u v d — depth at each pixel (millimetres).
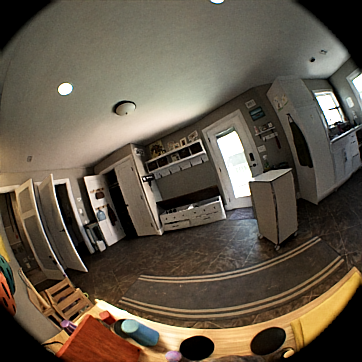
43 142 1206
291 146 1581
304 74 985
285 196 949
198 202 3163
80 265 1544
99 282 1249
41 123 882
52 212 1609
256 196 1280
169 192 3469
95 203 2915
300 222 1068
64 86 683
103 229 2841
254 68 1183
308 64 639
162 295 948
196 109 2359
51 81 525
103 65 735
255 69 1205
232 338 80
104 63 718
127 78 1052
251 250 1202
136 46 668
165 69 1097
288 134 1548
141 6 249
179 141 3251
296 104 1057
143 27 475
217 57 996
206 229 2366
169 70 1130
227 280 911
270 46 642
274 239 996
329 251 348
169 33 600
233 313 487
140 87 1285
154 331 140
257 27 407
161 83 1334
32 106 574
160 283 1168
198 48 839
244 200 2562
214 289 855
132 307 779
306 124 1046
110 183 4065
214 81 1511
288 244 899
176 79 1327
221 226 2236
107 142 2425
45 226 1591
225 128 2505
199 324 484
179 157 2927
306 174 1308
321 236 586
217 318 495
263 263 886
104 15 224
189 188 3273
